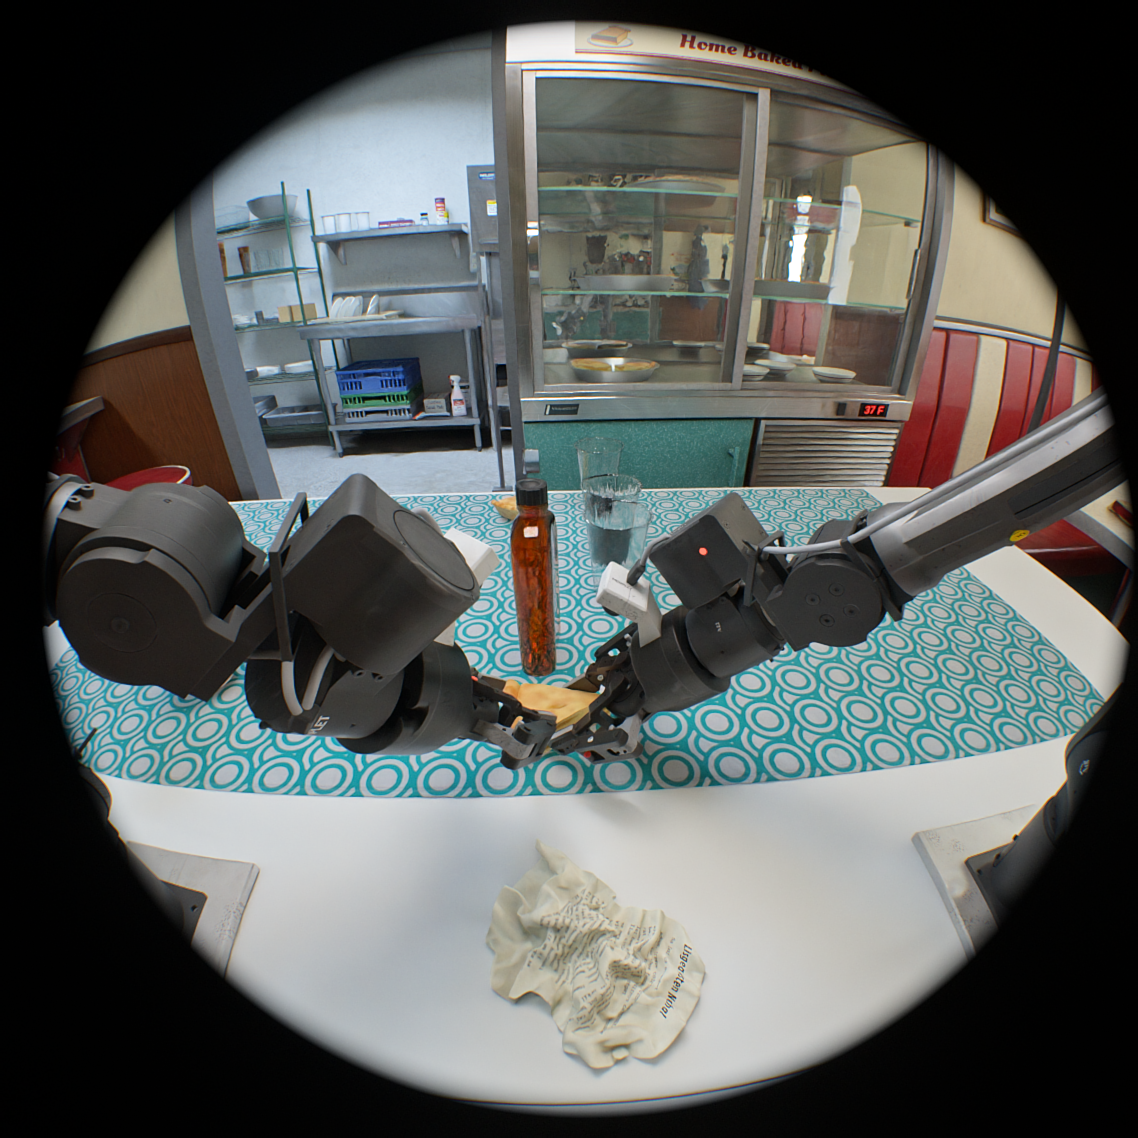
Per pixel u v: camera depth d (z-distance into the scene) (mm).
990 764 414
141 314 1237
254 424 1562
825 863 348
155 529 151
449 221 3230
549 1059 244
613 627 603
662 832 377
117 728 439
